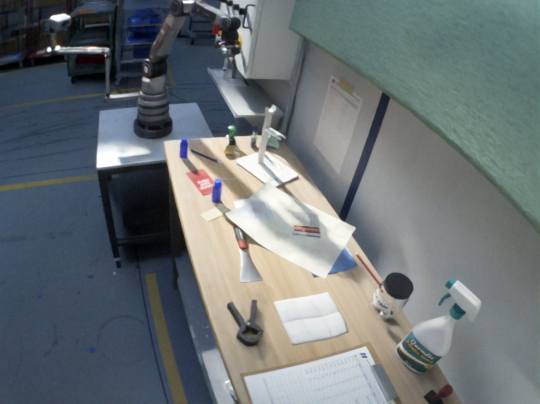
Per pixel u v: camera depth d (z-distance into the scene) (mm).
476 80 548
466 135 590
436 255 851
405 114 906
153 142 1628
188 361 1506
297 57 1430
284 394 648
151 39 3610
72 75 3545
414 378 713
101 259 1856
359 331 808
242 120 2172
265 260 943
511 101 487
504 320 641
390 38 733
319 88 1303
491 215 680
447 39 591
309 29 1035
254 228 1021
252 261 933
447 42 592
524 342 581
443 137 642
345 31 877
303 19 1061
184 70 4372
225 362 692
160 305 1719
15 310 1423
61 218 2020
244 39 1391
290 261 956
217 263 905
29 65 4092
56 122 2917
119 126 1697
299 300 857
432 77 644
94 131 2889
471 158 586
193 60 4753
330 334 791
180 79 4099
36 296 1538
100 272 1785
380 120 1005
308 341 767
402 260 980
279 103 1638
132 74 3663
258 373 680
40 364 1253
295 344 756
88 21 4821
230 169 1241
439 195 827
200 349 1315
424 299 898
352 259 1000
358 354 751
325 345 765
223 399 1161
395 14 706
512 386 592
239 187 1170
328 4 929
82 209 2126
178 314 1702
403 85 722
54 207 2079
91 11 3228
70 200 2165
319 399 649
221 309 797
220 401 1151
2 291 1477
